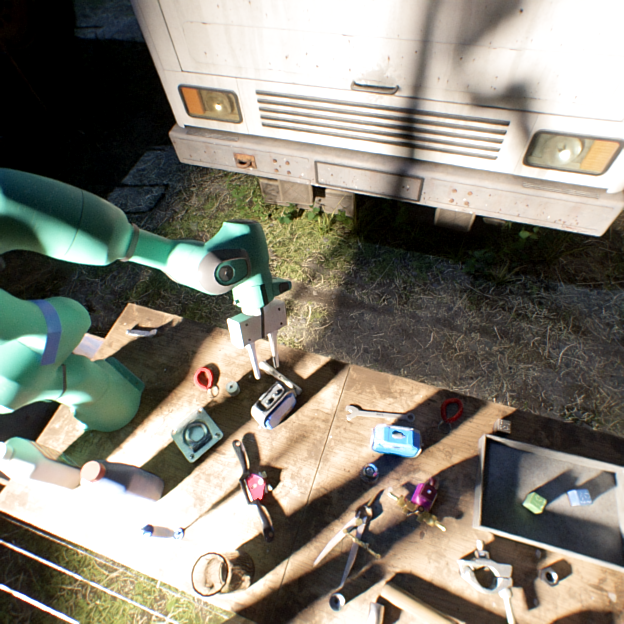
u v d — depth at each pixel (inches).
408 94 63.68
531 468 36.72
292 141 79.42
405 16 55.03
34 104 109.86
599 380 74.58
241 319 33.79
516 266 89.53
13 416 63.91
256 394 42.56
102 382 37.31
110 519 37.04
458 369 77.73
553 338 79.72
